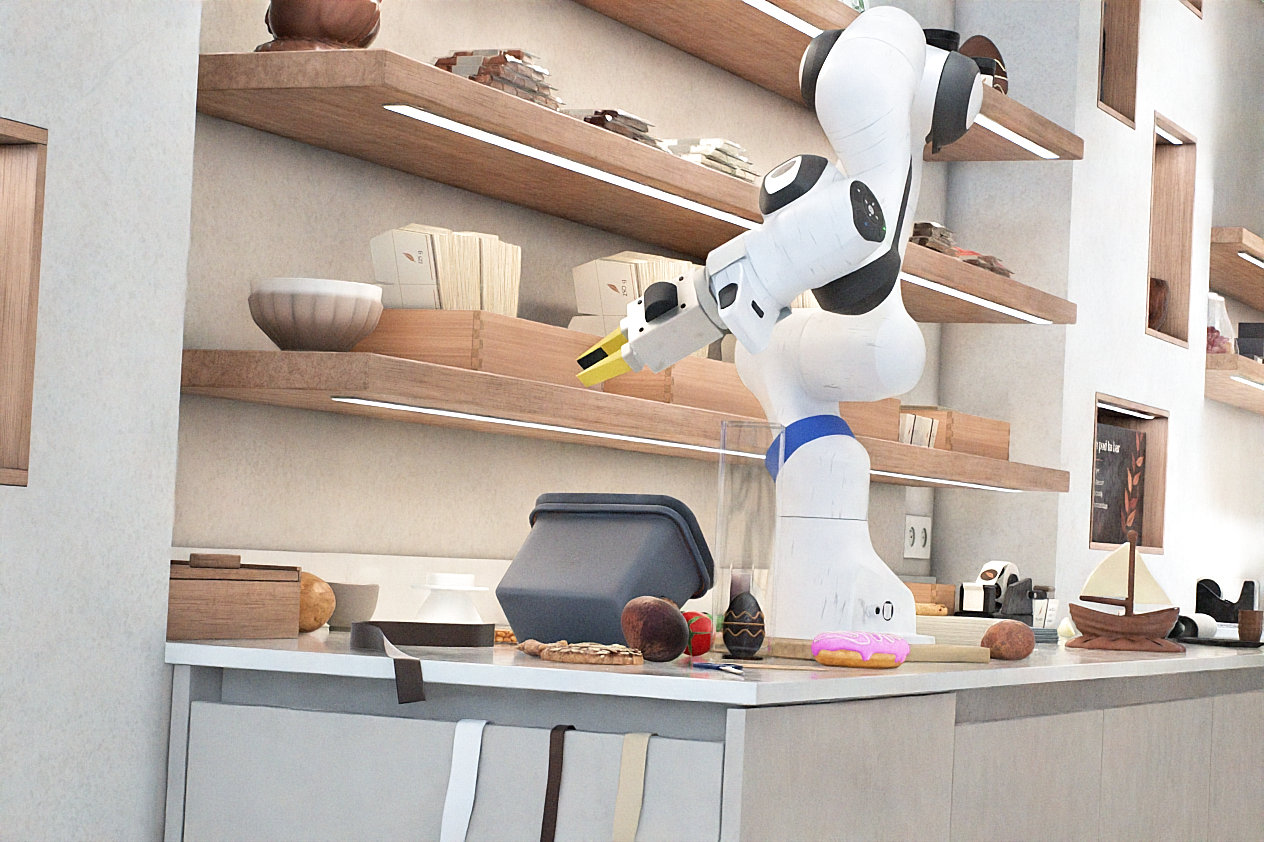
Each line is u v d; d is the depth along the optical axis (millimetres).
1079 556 5653
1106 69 5970
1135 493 6219
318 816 2657
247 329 3271
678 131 4375
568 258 4035
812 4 4018
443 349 3271
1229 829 4257
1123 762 3679
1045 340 5536
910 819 2907
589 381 2992
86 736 2608
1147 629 4176
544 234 3963
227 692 2772
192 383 2988
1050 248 5543
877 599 3285
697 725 2572
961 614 5144
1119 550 4202
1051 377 5527
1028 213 5565
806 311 3310
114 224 2626
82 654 2599
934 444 4879
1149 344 6112
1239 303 8472
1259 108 8648
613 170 3476
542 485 3979
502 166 3489
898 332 3221
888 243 3020
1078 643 4164
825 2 4065
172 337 2718
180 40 2716
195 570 2822
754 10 4022
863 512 3283
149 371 2684
